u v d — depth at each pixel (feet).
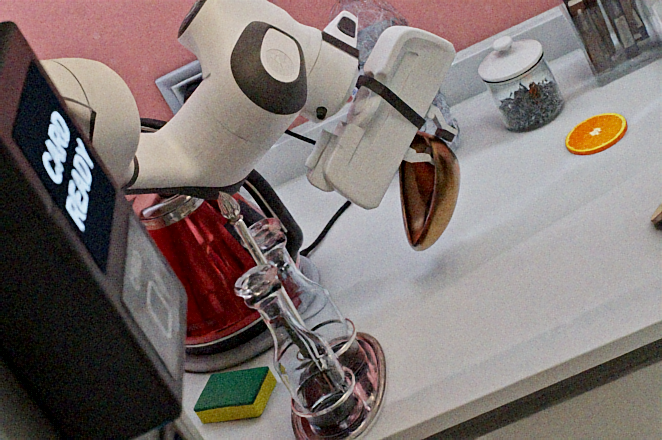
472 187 6.123
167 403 1.813
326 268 6.135
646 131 5.870
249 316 5.781
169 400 1.814
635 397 5.167
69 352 1.767
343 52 5.263
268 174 6.833
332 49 5.238
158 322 1.875
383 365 5.390
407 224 5.690
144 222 5.757
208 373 5.910
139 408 1.812
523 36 6.573
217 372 5.887
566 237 5.549
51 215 1.689
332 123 6.726
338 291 5.957
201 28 5.050
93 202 1.832
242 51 4.920
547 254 5.518
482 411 5.075
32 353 1.764
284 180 6.853
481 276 5.597
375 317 5.697
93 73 4.369
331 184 5.380
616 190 5.643
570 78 6.468
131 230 1.930
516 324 5.269
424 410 5.121
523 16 6.591
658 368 5.112
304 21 6.544
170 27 6.521
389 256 5.993
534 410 5.190
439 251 5.858
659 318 4.945
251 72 4.875
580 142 5.987
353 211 6.402
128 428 1.825
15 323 1.743
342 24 5.408
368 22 6.564
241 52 4.917
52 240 1.693
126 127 4.402
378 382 5.324
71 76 4.302
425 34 5.371
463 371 5.194
